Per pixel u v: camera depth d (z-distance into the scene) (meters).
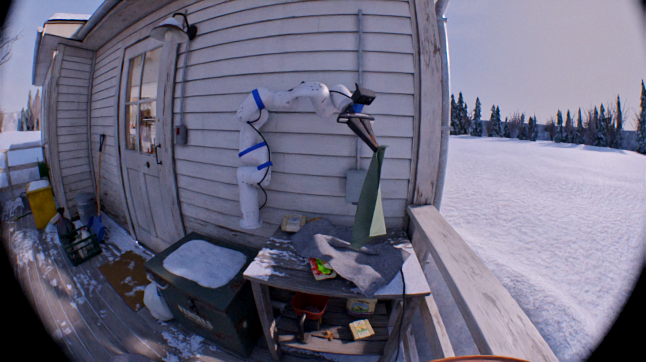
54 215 0.670
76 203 0.959
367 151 0.927
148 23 1.102
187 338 0.573
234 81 1.006
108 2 0.713
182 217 1.138
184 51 1.045
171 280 0.562
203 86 1.037
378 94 0.912
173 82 1.055
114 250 0.993
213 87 1.025
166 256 0.703
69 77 0.959
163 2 1.019
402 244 0.764
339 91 0.702
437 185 0.902
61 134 0.913
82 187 1.203
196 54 1.037
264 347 0.685
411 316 0.483
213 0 0.999
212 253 0.808
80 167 1.210
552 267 0.592
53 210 0.674
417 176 0.877
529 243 0.982
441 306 0.697
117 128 1.202
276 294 1.064
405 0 0.847
